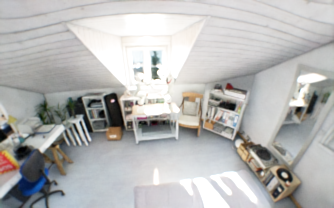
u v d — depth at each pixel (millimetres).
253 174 2092
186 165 2359
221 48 1431
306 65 1348
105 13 790
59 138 2701
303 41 1082
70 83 2345
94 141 2924
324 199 1127
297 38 1049
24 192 1179
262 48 1382
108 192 1848
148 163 2402
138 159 2486
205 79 2866
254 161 2201
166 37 2649
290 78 1656
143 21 1121
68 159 2207
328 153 1111
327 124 1129
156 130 2942
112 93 2965
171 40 2691
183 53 1784
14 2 530
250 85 2603
